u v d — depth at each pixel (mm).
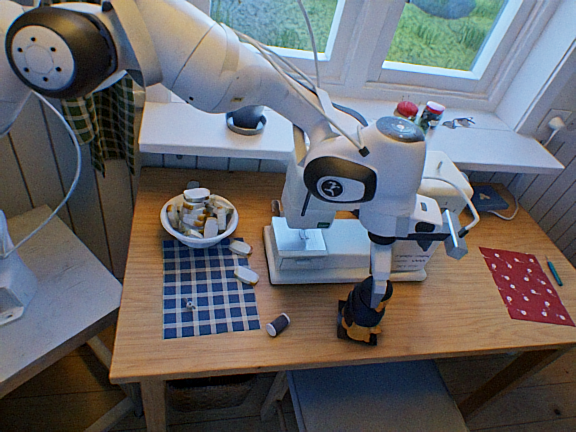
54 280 886
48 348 779
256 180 1178
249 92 553
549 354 1137
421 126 1192
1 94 530
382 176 565
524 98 1246
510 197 1370
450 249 641
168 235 963
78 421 1298
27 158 1076
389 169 554
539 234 1249
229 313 841
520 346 924
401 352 852
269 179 1192
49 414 1297
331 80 1204
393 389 1072
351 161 562
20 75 456
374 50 1146
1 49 496
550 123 1273
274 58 1147
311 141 637
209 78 503
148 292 841
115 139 1068
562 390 1723
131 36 471
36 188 1149
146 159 1140
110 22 479
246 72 525
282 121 1061
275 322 817
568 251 1888
